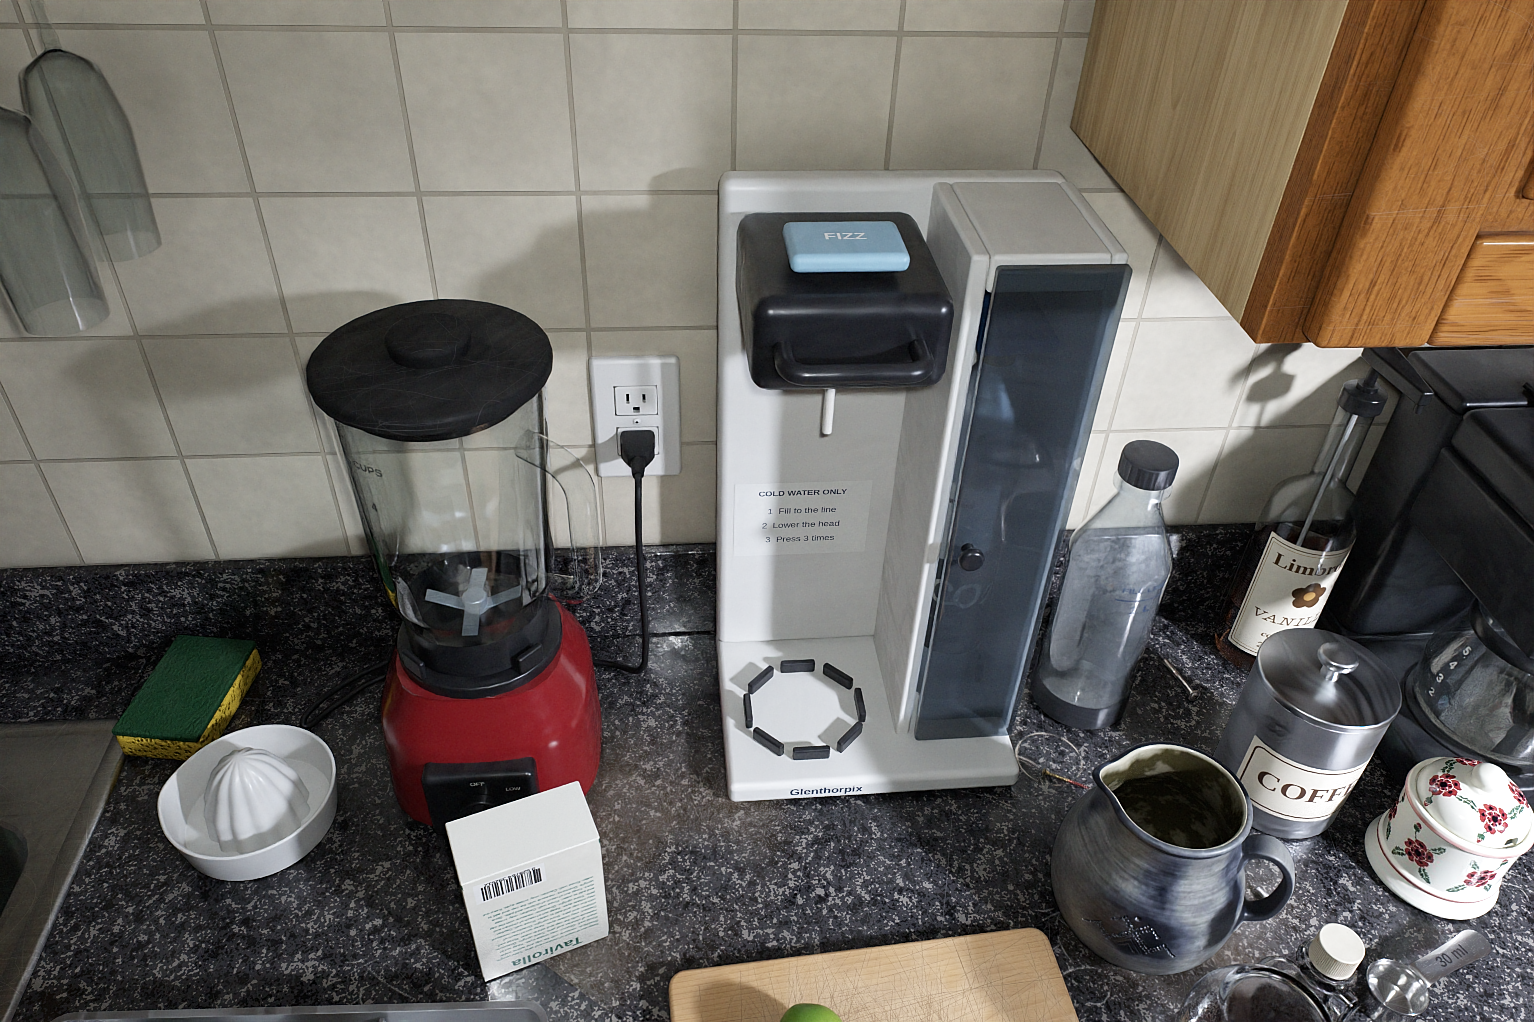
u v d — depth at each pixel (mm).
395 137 735
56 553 919
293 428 866
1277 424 961
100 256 766
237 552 937
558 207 776
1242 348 907
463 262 794
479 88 721
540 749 807
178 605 951
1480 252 501
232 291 791
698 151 761
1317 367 927
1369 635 991
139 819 855
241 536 927
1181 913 722
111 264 770
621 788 893
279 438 871
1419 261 501
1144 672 1014
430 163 748
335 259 784
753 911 812
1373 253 496
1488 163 474
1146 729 961
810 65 732
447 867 832
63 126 710
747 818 875
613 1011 750
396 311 717
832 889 829
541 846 713
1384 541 933
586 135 746
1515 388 849
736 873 836
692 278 820
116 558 928
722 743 932
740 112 747
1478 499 816
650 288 822
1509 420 814
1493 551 803
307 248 777
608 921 802
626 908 810
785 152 767
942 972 764
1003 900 827
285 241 772
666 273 815
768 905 816
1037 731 955
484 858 704
